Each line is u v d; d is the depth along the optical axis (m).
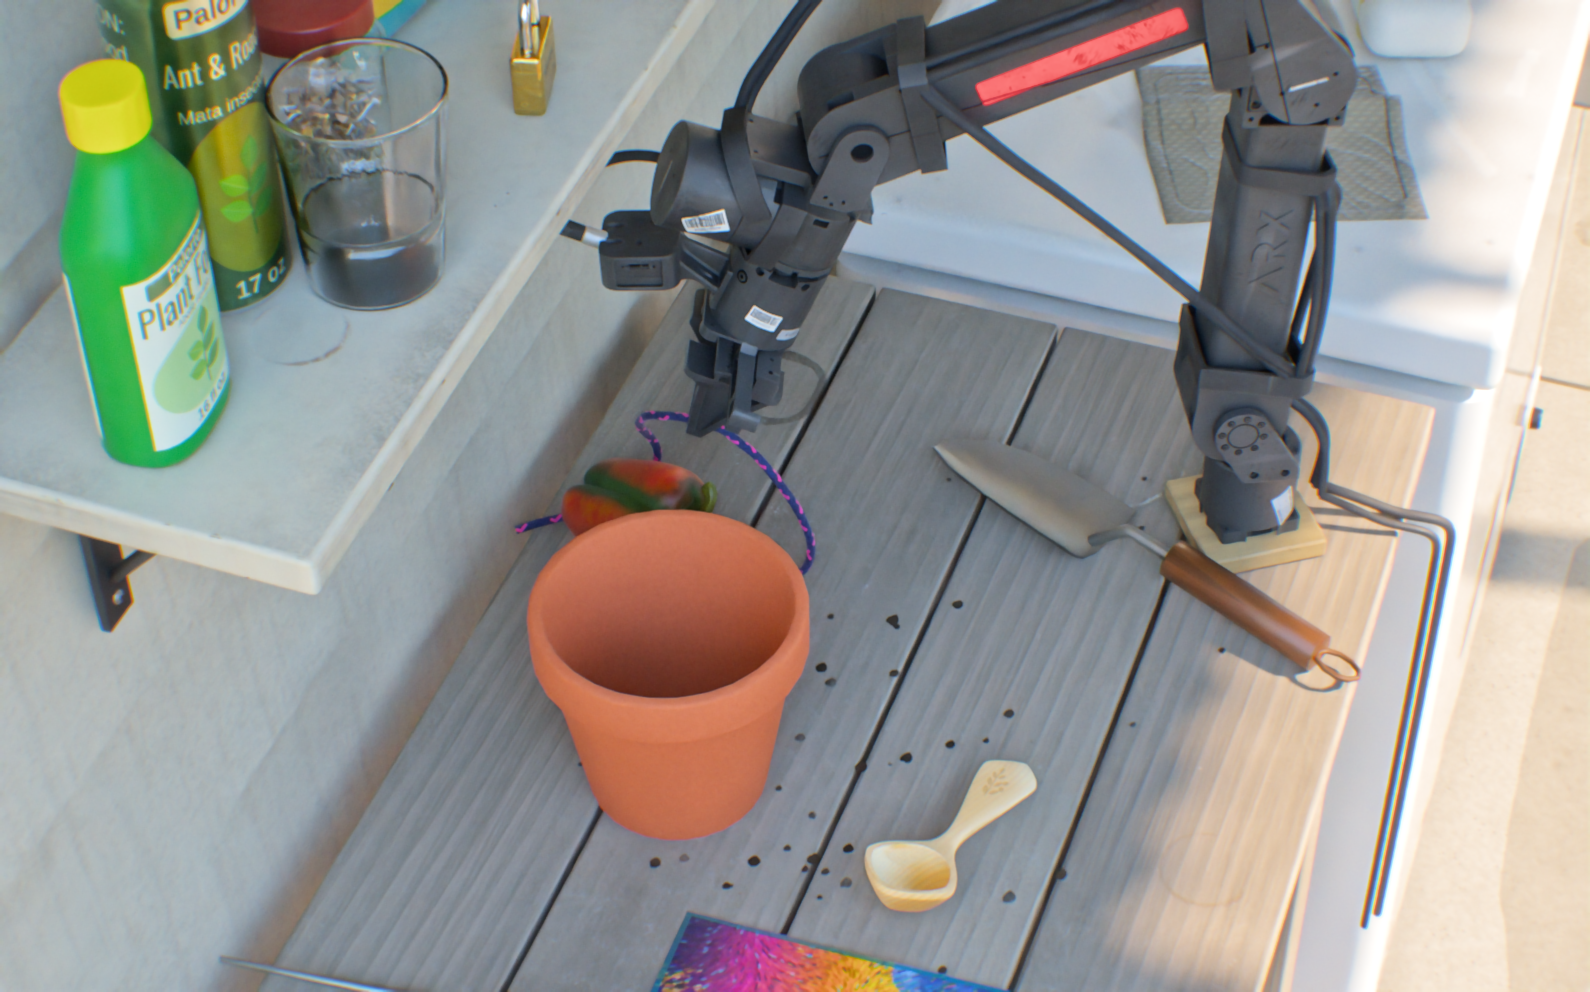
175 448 1.227
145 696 1.536
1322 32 1.606
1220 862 1.715
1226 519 1.882
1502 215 2.113
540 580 1.688
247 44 1.231
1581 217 3.489
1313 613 1.863
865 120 1.633
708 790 1.695
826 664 1.837
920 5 2.704
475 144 1.399
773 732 1.710
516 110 1.413
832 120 1.631
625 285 1.727
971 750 1.783
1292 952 2.315
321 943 1.680
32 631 1.401
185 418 1.222
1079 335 2.065
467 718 1.808
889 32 1.655
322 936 1.684
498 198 1.368
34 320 1.309
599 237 1.724
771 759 1.780
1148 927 1.681
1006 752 1.781
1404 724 2.038
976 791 1.740
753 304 1.725
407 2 1.446
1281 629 1.817
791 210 1.672
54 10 1.289
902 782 1.765
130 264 1.158
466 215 1.359
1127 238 1.698
